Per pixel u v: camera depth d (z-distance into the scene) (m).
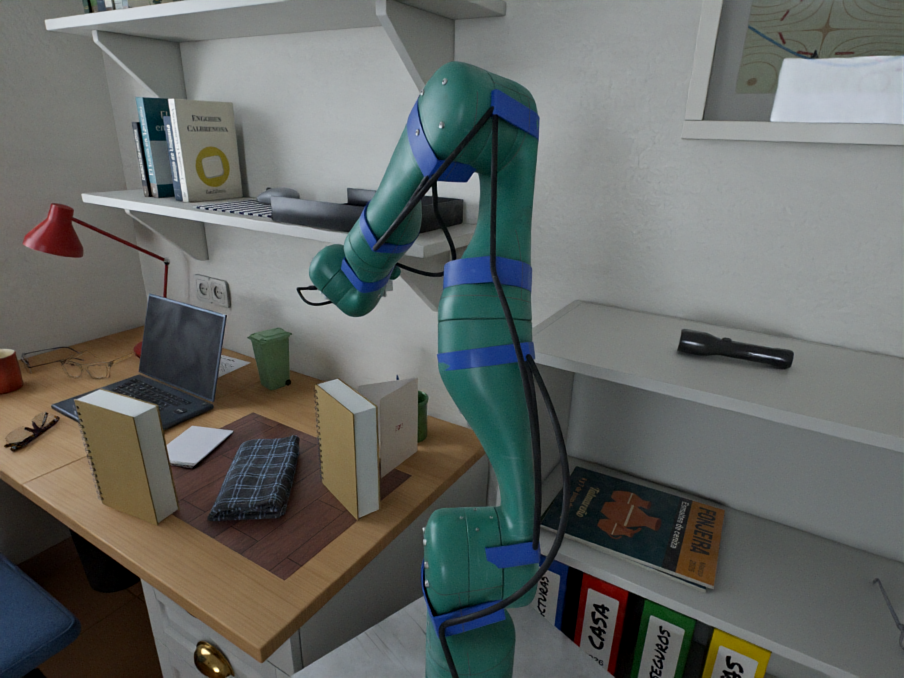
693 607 0.820
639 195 0.983
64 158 1.637
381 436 1.099
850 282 0.859
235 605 0.825
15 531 1.737
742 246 0.922
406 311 1.342
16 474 1.112
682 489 1.084
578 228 1.059
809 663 0.750
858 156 0.809
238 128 1.456
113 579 1.757
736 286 0.945
